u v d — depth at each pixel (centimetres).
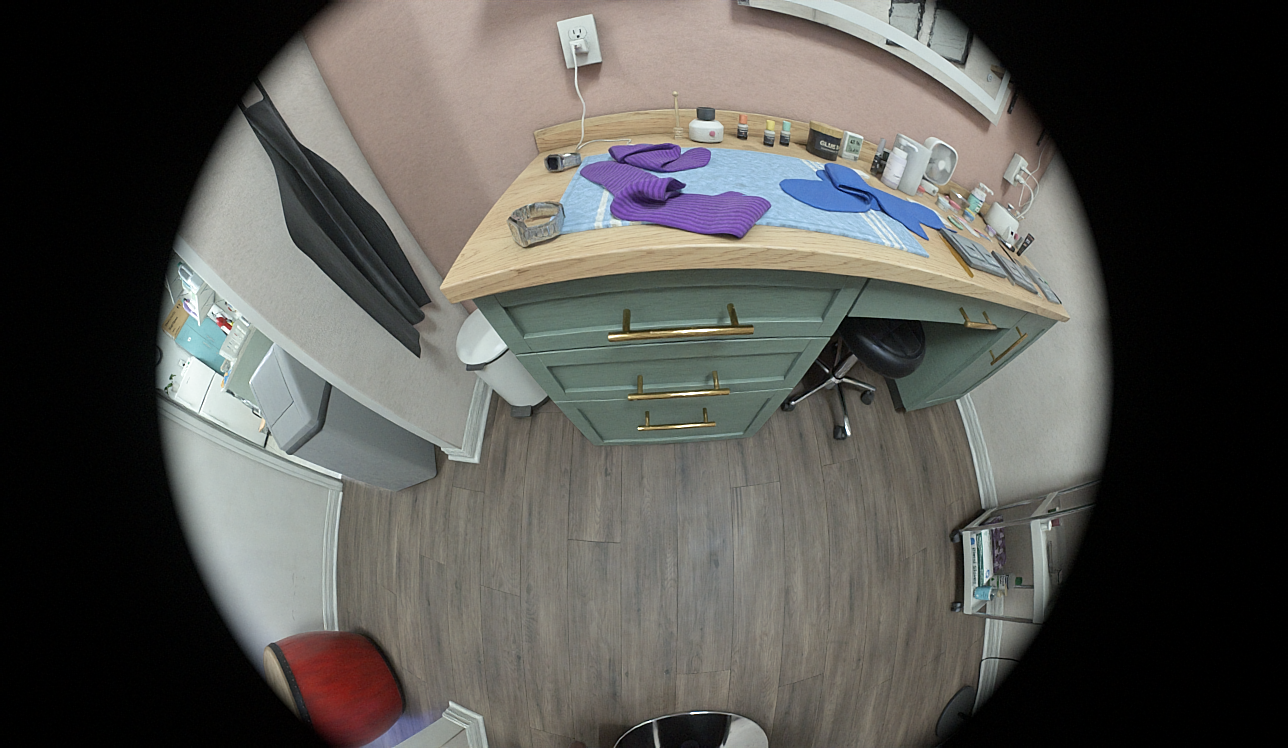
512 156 49.8
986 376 50.4
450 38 18.3
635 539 79.8
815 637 50.5
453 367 91.2
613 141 45.5
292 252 23.3
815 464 82.7
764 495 81.1
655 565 74.8
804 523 73.5
